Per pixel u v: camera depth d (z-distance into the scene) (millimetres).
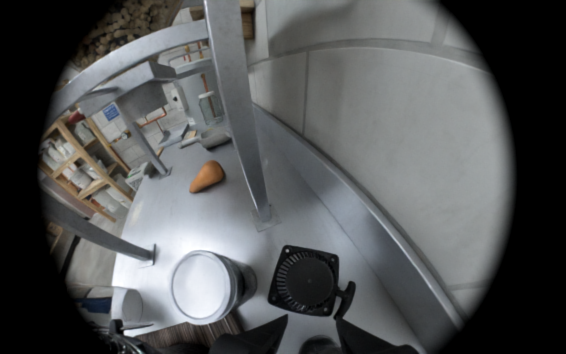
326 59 142
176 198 305
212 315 62
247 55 431
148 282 142
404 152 101
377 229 145
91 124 522
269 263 196
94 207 745
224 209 280
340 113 171
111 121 697
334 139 207
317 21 110
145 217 254
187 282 79
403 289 99
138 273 148
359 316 113
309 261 162
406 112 84
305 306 119
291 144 333
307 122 263
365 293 138
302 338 103
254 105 568
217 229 244
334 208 241
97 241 80
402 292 99
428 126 68
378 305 117
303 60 184
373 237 154
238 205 287
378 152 135
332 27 100
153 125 1043
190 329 94
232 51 59
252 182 158
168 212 271
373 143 138
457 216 52
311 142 279
